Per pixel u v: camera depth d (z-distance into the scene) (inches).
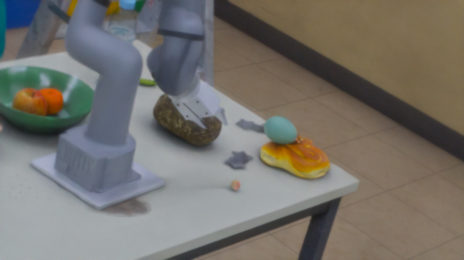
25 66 100.33
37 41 136.06
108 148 89.52
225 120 96.97
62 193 88.99
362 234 155.57
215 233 89.66
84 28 87.89
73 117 94.27
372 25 189.63
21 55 139.33
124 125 89.29
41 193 88.27
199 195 93.71
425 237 158.97
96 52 86.97
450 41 180.28
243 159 100.45
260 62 198.91
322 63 198.32
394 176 173.02
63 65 108.87
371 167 173.81
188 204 92.05
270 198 96.06
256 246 146.51
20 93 95.37
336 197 101.05
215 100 95.95
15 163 91.22
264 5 204.39
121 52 86.40
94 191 89.40
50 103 97.75
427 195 170.16
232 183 95.40
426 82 184.90
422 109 186.52
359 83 193.90
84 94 99.78
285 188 98.19
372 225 158.37
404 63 186.97
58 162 90.32
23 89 96.13
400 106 189.26
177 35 89.15
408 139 185.76
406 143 184.25
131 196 90.62
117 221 87.37
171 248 86.26
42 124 94.01
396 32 186.74
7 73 99.21
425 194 170.28
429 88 184.76
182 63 90.32
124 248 84.41
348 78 195.24
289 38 202.09
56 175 90.20
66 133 90.18
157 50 92.77
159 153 98.29
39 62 108.20
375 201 164.66
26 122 93.98
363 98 194.00
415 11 183.45
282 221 98.26
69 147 89.26
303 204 97.42
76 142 89.31
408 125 188.99
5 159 91.39
